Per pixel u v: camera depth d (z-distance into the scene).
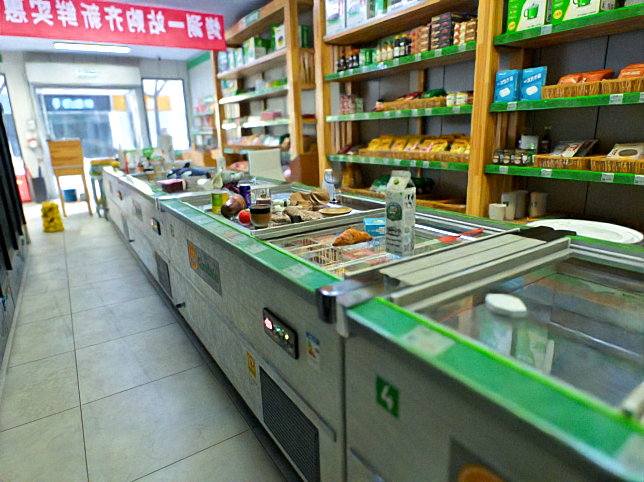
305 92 5.229
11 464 1.521
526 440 0.534
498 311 0.856
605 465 0.453
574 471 0.484
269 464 1.489
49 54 7.761
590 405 0.530
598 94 2.108
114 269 3.741
